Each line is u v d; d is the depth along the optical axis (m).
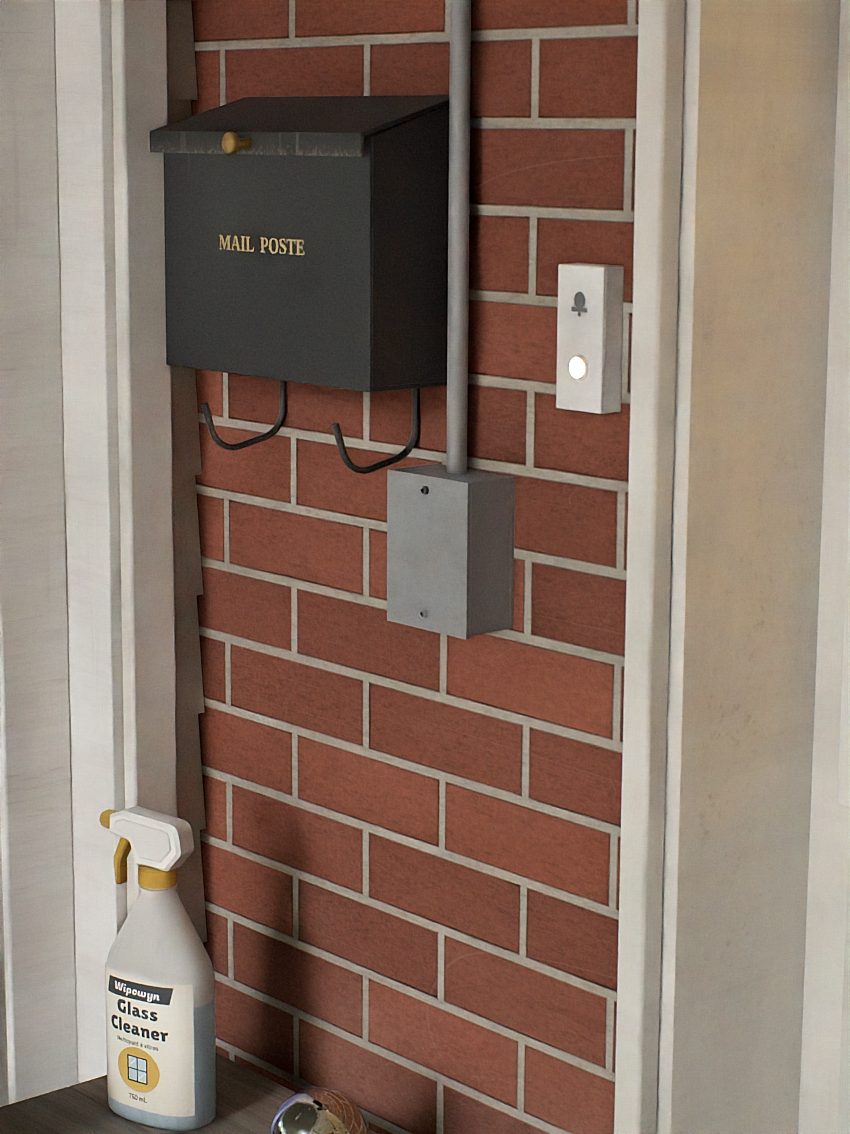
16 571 2.174
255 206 1.945
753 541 1.801
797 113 1.764
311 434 2.077
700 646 1.778
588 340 1.772
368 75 1.963
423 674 1.999
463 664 1.958
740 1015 1.873
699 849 1.811
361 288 1.853
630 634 1.772
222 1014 2.289
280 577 2.136
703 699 1.789
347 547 2.057
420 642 1.997
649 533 1.745
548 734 1.889
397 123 1.837
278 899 2.196
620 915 1.816
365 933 2.102
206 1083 2.039
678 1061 1.830
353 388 1.875
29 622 2.191
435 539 1.886
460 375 1.884
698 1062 1.847
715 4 1.689
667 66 1.683
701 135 1.699
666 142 1.694
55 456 2.184
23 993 2.246
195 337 2.030
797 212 1.780
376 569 2.030
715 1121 1.871
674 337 1.728
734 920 1.851
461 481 1.857
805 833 1.894
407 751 2.027
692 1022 1.835
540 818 1.908
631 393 1.743
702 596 1.771
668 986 1.819
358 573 2.050
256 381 2.129
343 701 2.087
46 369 2.164
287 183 1.909
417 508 1.899
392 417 1.991
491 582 1.883
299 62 2.030
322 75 2.008
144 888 2.027
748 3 1.712
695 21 1.685
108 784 2.201
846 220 1.798
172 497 2.168
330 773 2.113
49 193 2.140
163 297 2.129
